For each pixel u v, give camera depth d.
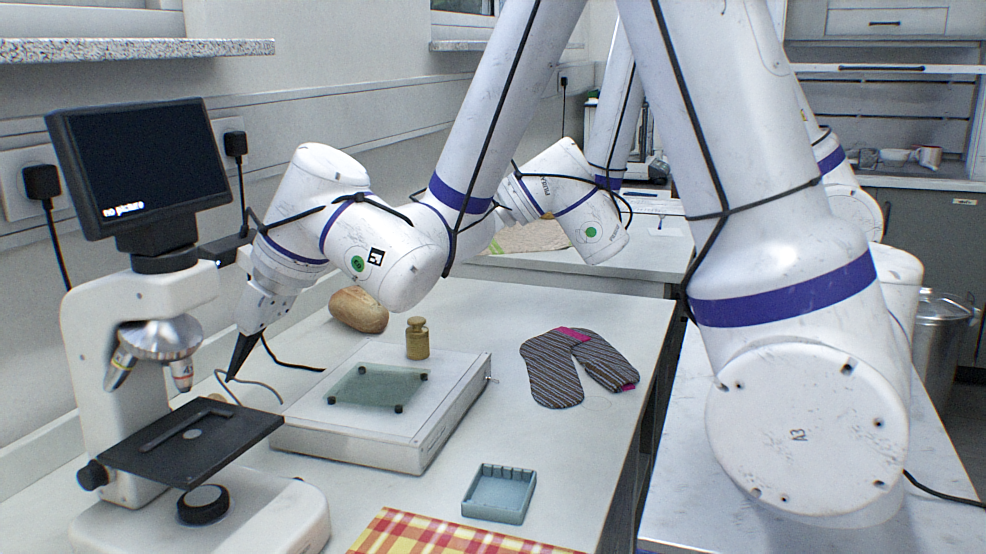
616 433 1.009
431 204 0.914
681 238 2.027
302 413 0.970
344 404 0.994
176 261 0.652
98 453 0.750
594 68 3.800
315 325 1.420
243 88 1.268
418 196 1.996
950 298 2.641
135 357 0.690
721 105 0.558
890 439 0.532
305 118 1.379
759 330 0.568
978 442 2.605
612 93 1.363
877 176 2.919
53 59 0.787
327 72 1.514
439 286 1.644
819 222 0.570
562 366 1.212
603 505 0.850
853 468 0.552
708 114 0.563
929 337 2.562
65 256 0.958
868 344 0.558
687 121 0.576
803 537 0.746
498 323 1.419
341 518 0.832
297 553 0.720
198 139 0.689
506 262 1.876
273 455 0.964
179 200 0.660
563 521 0.822
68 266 0.964
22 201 0.836
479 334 1.366
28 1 0.949
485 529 0.810
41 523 0.823
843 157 1.195
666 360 1.809
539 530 0.807
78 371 0.723
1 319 0.879
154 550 0.698
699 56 0.556
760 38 0.555
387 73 1.762
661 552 0.748
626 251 1.905
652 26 0.571
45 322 0.938
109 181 0.596
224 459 0.686
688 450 0.913
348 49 1.583
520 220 1.323
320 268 0.916
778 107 0.559
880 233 1.180
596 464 0.934
